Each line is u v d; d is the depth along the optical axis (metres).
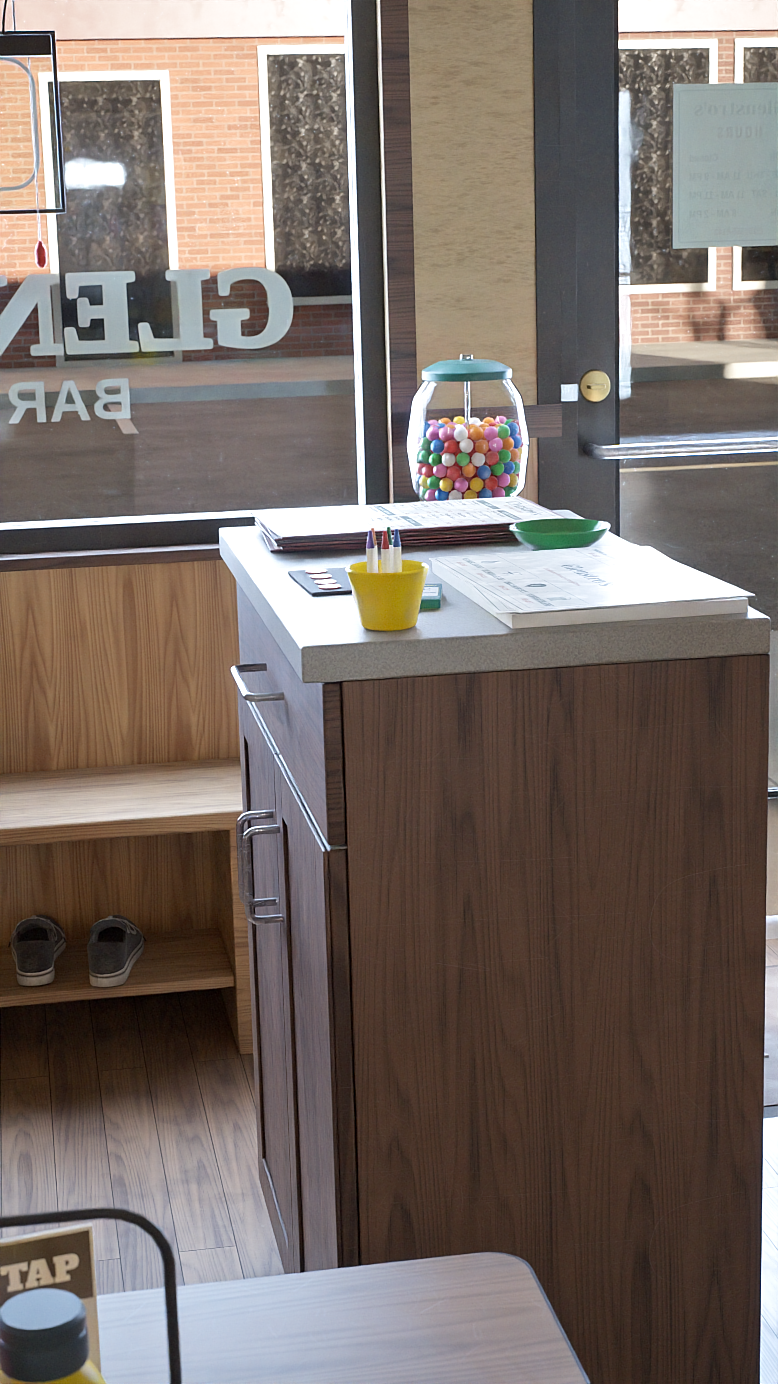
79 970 3.837
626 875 2.223
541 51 3.844
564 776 2.187
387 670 2.127
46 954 3.755
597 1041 2.259
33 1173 3.361
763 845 2.243
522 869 2.201
